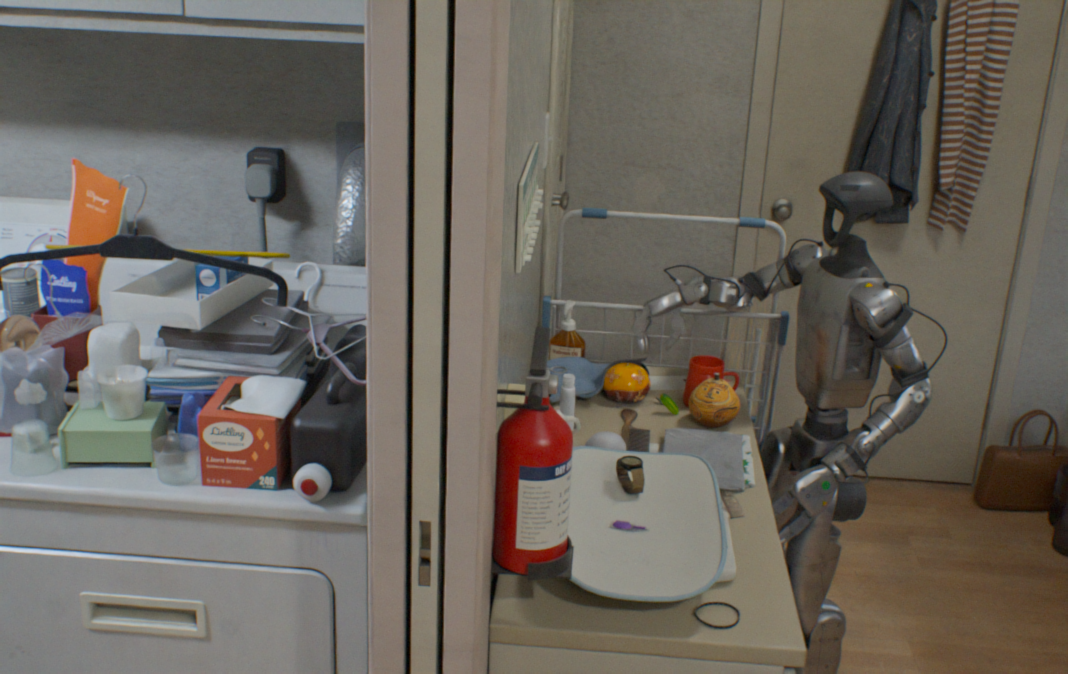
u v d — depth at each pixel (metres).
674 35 3.615
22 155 2.758
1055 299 3.802
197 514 1.881
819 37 3.593
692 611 1.835
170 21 2.317
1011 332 3.838
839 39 3.591
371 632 1.688
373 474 1.596
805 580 2.525
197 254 2.030
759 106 3.656
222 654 1.966
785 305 3.889
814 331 2.445
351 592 1.908
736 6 3.572
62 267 2.173
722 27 3.596
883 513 3.853
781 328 2.716
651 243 3.843
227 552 1.901
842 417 2.534
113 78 2.679
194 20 2.313
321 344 2.031
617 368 2.562
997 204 3.723
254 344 2.049
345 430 1.848
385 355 1.535
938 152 3.682
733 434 2.383
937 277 3.818
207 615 1.941
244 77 2.655
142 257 2.033
